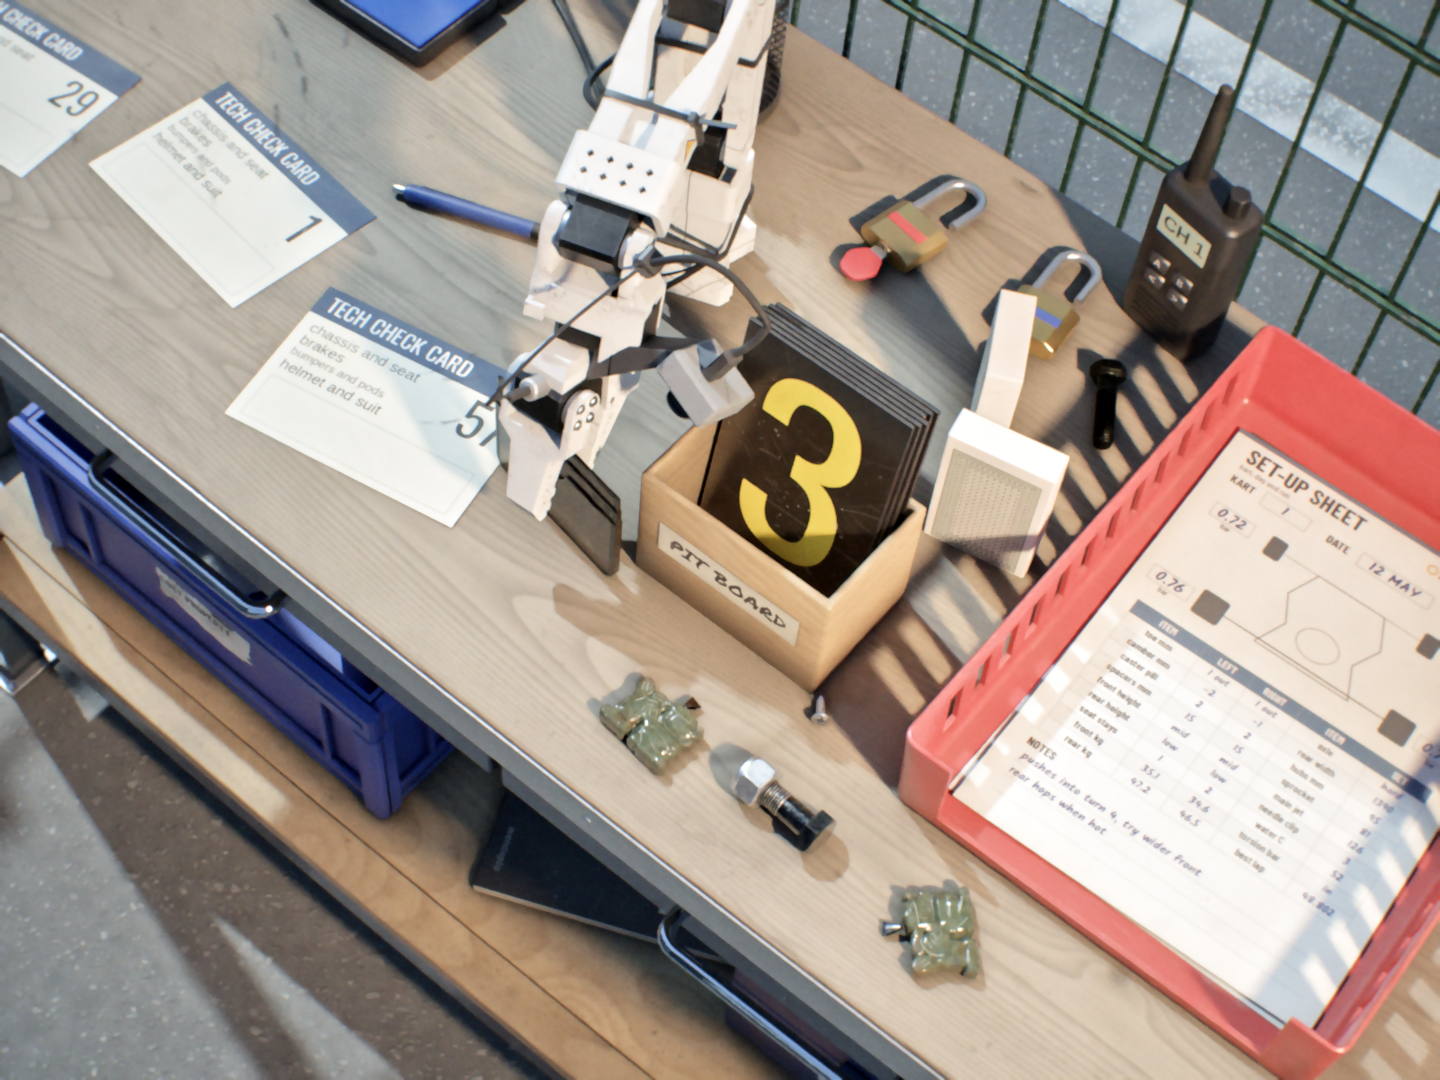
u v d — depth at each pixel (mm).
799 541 1150
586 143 1043
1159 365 1281
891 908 1082
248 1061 1809
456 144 1336
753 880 1085
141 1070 1796
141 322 1246
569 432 1086
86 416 1230
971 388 1262
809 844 1079
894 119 1373
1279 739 1142
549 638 1152
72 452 1685
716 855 1091
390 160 1326
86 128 1324
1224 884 1094
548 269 1059
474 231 1299
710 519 1098
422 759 1727
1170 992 1057
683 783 1112
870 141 1361
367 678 1697
